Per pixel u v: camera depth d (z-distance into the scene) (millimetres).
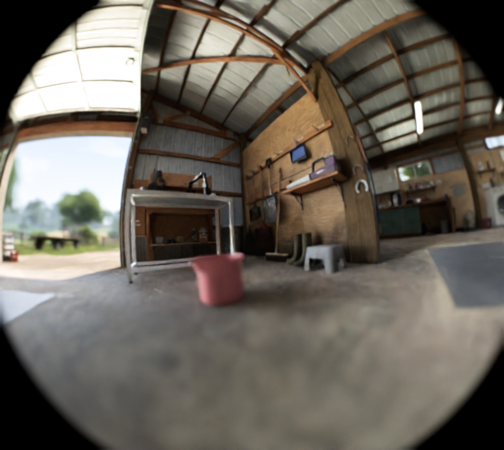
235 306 705
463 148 1379
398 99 1654
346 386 188
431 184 2304
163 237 2185
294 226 2034
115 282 984
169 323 506
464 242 902
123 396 129
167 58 1529
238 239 2493
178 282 1147
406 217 2676
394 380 148
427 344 187
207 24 999
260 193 2602
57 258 1964
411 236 2611
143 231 1650
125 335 360
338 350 314
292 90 2041
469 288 256
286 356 333
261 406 178
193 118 2812
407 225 2658
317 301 673
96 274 1160
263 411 165
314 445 74
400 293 523
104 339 296
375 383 165
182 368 275
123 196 1798
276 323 522
